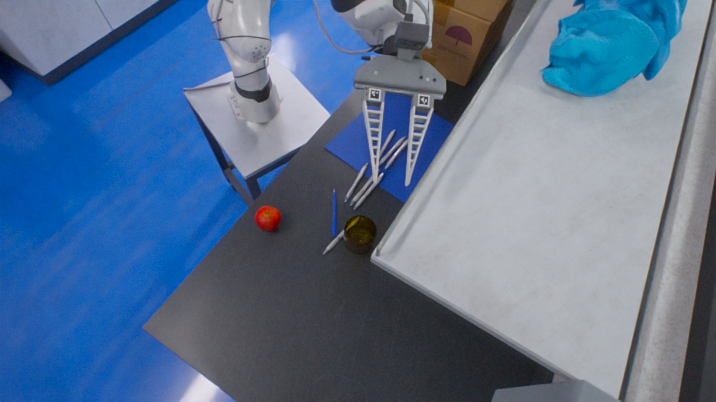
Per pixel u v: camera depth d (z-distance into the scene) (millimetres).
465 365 819
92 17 2231
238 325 838
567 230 638
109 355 1566
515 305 571
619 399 547
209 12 1073
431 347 834
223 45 1122
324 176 1041
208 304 857
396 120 1149
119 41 2490
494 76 814
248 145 1283
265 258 917
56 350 1566
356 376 799
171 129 2155
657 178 700
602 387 520
